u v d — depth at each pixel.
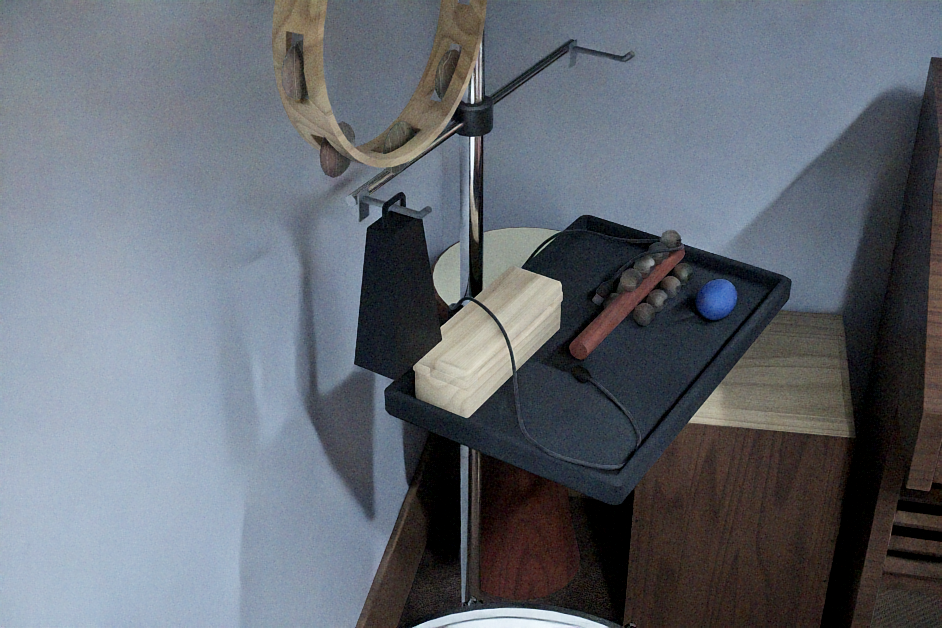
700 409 2.100
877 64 2.098
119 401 1.212
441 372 1.440
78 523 1.163
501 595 2.448
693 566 2.224
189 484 1.398
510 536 2.399
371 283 1.366
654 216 2.315
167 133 1.242
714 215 2.291
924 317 1.747
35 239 1.034
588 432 1.437
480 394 1.460
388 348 1.386
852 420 2.079
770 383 2.151
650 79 2.188
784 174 2.226
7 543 1.049
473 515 1.796
